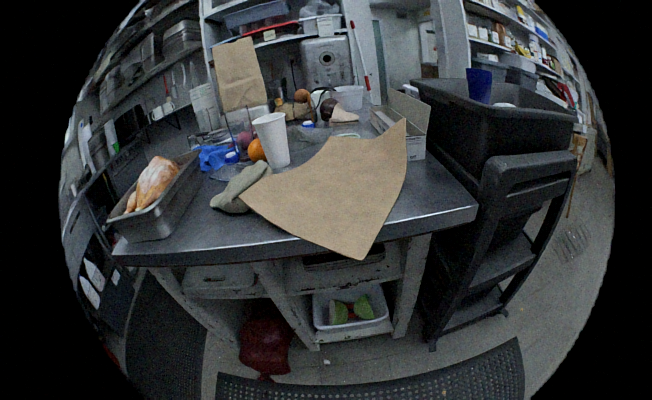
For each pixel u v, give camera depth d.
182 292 0.612
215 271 0.646
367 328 0.882
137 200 0.423
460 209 0.387
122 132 1.318
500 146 0.364
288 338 0.883
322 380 0.767
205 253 0.387
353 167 0.551
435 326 0.701
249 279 0.613
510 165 0.329
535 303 0.784
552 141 0.363
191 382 0.665
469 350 0.744
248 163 0.683
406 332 0.917
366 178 0.501
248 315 1.083
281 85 1.423
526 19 0.891
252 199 0.429
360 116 0.937
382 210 0.407
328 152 0.635
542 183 0.375
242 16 0.978
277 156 0.589
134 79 0.998
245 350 0.770
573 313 0.517
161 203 0.386
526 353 0.566
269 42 1.095
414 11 4.111
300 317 0.718
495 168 0.344
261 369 0.748
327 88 1.057
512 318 0.786
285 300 0.611
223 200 0.445
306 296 0.959
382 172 0.505
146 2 0.461
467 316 0.765
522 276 0.626
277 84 1.408
